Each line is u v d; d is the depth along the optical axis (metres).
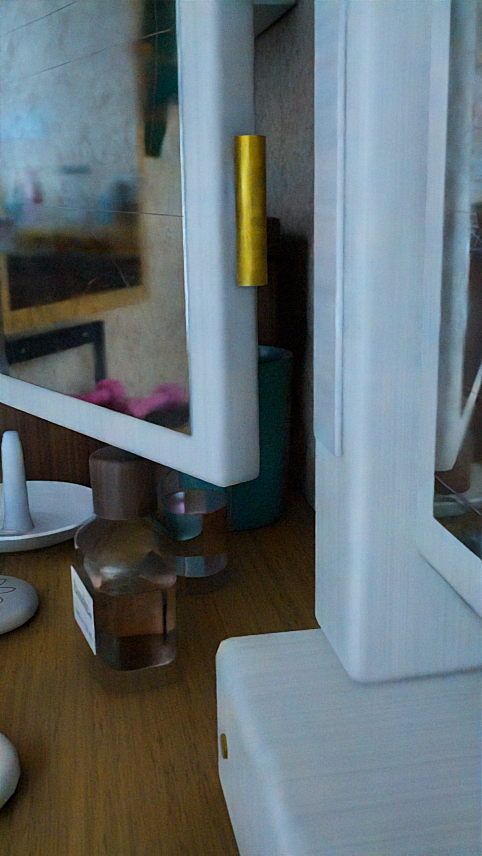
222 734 0.260
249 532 0.492
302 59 0.576
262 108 0.698
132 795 0.279
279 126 0.647
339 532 0.241
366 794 0.198
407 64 0.204
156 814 0.270
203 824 0.265
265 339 0.589
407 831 0.187
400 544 0.232
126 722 0.317
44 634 0.382
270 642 0.266
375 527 0.230
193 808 0.272
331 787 0.201
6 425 0.572
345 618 0.241
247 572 0.440
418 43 0.204
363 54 0.203
